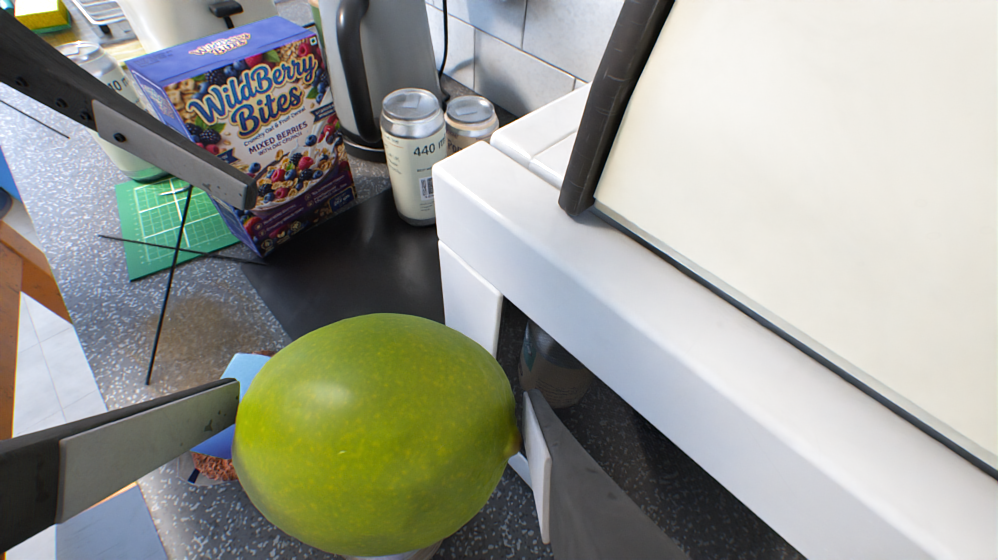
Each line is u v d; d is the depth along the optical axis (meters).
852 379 0.112
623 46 0.101
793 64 0.084
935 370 0.088
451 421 0.083
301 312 0.423
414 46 0.498
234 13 0.503
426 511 0.082
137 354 0.388
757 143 0.092
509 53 0.606
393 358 0.086
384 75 0.501
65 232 0.476
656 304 0.122
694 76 0.096
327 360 0.086
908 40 0.072
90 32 0.781
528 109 0.639
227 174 0.121
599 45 0.496
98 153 0.566
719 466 0.126
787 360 0.112
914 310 0.085
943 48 0.070
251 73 0.351
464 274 0.190
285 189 0.439
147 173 0.515
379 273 0.458
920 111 0.074
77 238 0.471
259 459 0.082
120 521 0.797
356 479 0.077
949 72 0.070
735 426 0.111
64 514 0.063
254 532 0.305
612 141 0.121
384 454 0.078
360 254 0.474
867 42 0.076
